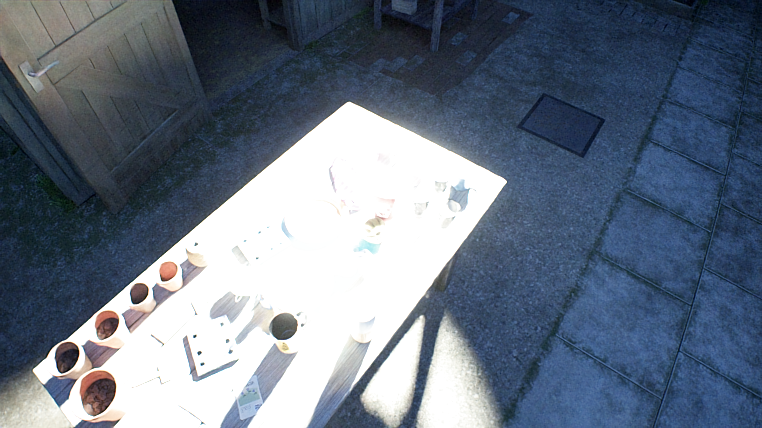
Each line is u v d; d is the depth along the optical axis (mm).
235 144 2952
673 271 2331
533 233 2496
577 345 2081
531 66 3522
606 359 2034
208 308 1378
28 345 2061
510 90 3319
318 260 1448
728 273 2316
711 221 2544
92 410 1086
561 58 3603
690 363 2006
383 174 1733
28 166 2846
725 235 2478
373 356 1286
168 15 2419
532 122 3087
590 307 2205
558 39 3792
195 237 1440
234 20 3991
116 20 2122
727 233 2487
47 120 1962
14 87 2002
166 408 1185
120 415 1144
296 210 1612
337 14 3815
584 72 3483
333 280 1399
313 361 1276
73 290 2261
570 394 1936
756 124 3122
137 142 2566
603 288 2272
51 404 1887
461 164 1669
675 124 3098
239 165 2830
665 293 2247
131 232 2501
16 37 1693
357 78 3405
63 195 2636
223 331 1318
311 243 1528
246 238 1526
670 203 2633
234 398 1207
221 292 1409
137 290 1353
